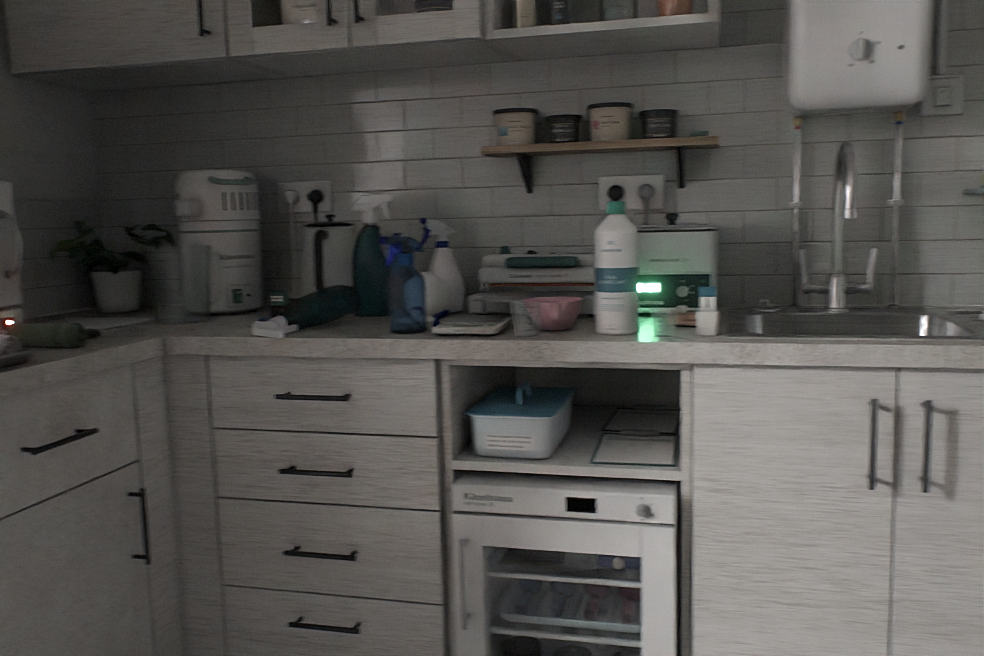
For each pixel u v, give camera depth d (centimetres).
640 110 210.3
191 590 191.6
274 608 186.8
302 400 178.9
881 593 154.8
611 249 165.6
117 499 172.1
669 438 185.3
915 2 174.4
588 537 164.9
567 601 189.7
